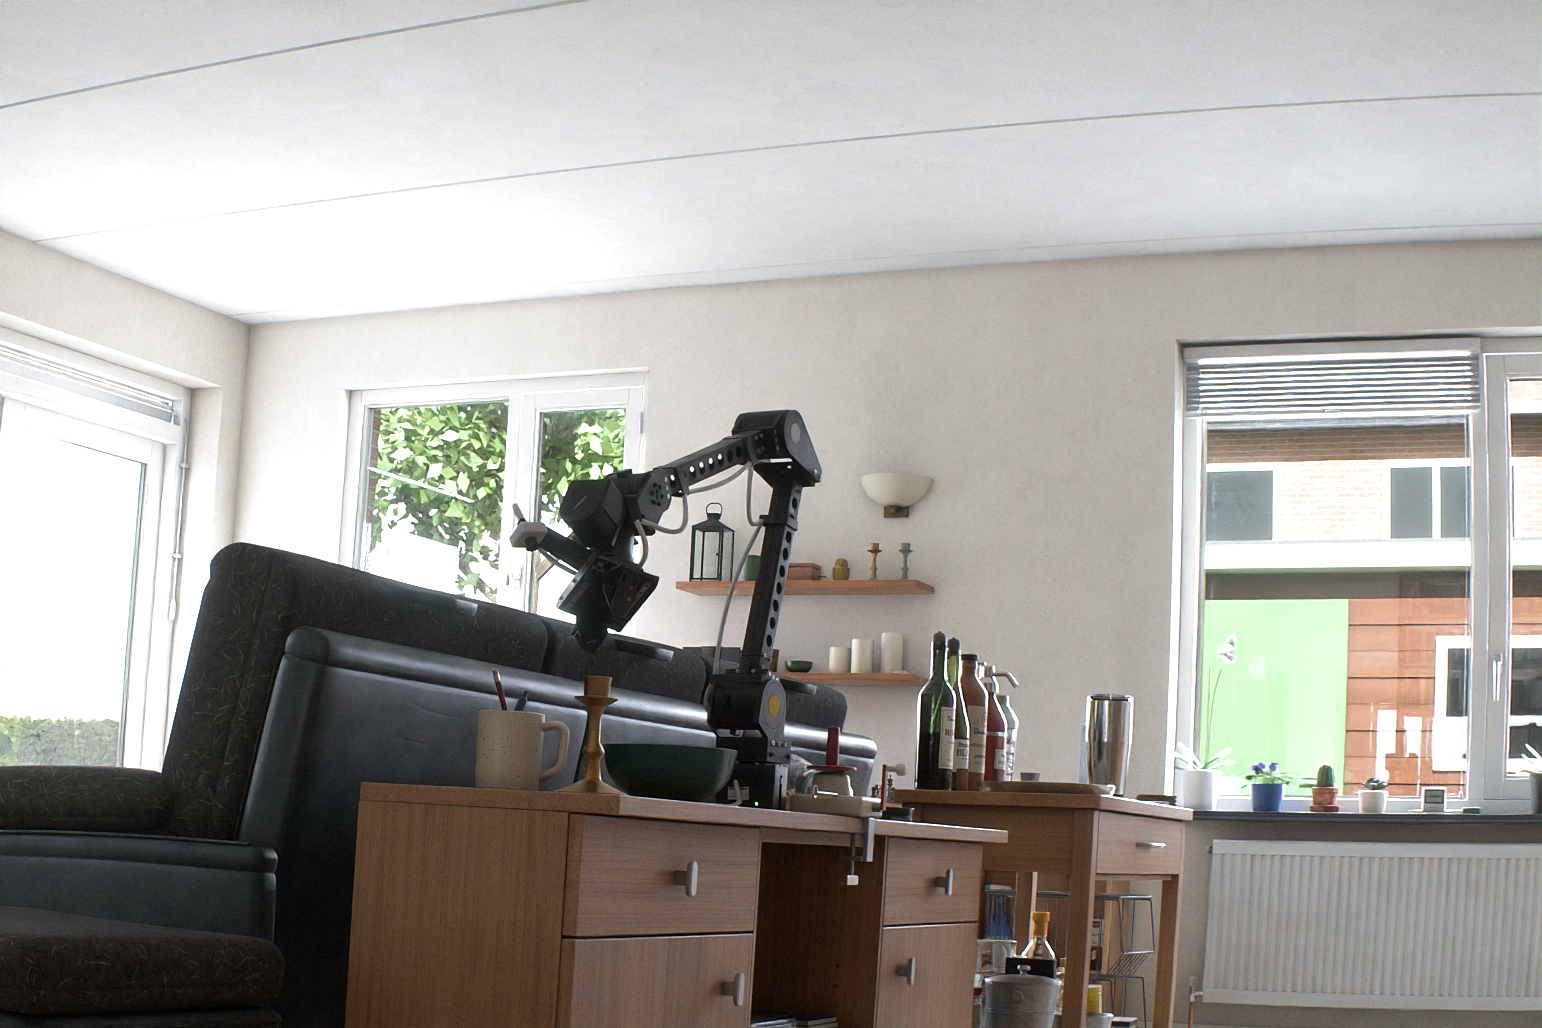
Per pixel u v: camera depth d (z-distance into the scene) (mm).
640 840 2447
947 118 5759
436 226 7221
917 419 7252
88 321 7959
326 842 2576
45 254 7745
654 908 2479
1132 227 6591
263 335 8802
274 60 5681
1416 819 6042
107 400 8375
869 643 7107
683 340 7771
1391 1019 6115
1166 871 4382
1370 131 5444
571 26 5308
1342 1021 6201
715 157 6279
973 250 7026
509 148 6332
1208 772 6468
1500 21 4544
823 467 7415
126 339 8153
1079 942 3789
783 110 5817
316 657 2507
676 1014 2532
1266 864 6309
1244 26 4850
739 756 2930
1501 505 6259
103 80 5896
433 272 7831
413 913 2421
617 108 5909
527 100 5893
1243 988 6293
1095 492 6882
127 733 8500
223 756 2567
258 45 5570
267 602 2564
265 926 2458
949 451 7175
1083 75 5319
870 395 7356
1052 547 6938
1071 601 6880
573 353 8009
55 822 2654
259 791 2521
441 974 2391
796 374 7515
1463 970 5919
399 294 8189
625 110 5921
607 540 2609
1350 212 6171
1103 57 5176
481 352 8226
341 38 5490
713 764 2706
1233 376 6762
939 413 7212
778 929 3236
